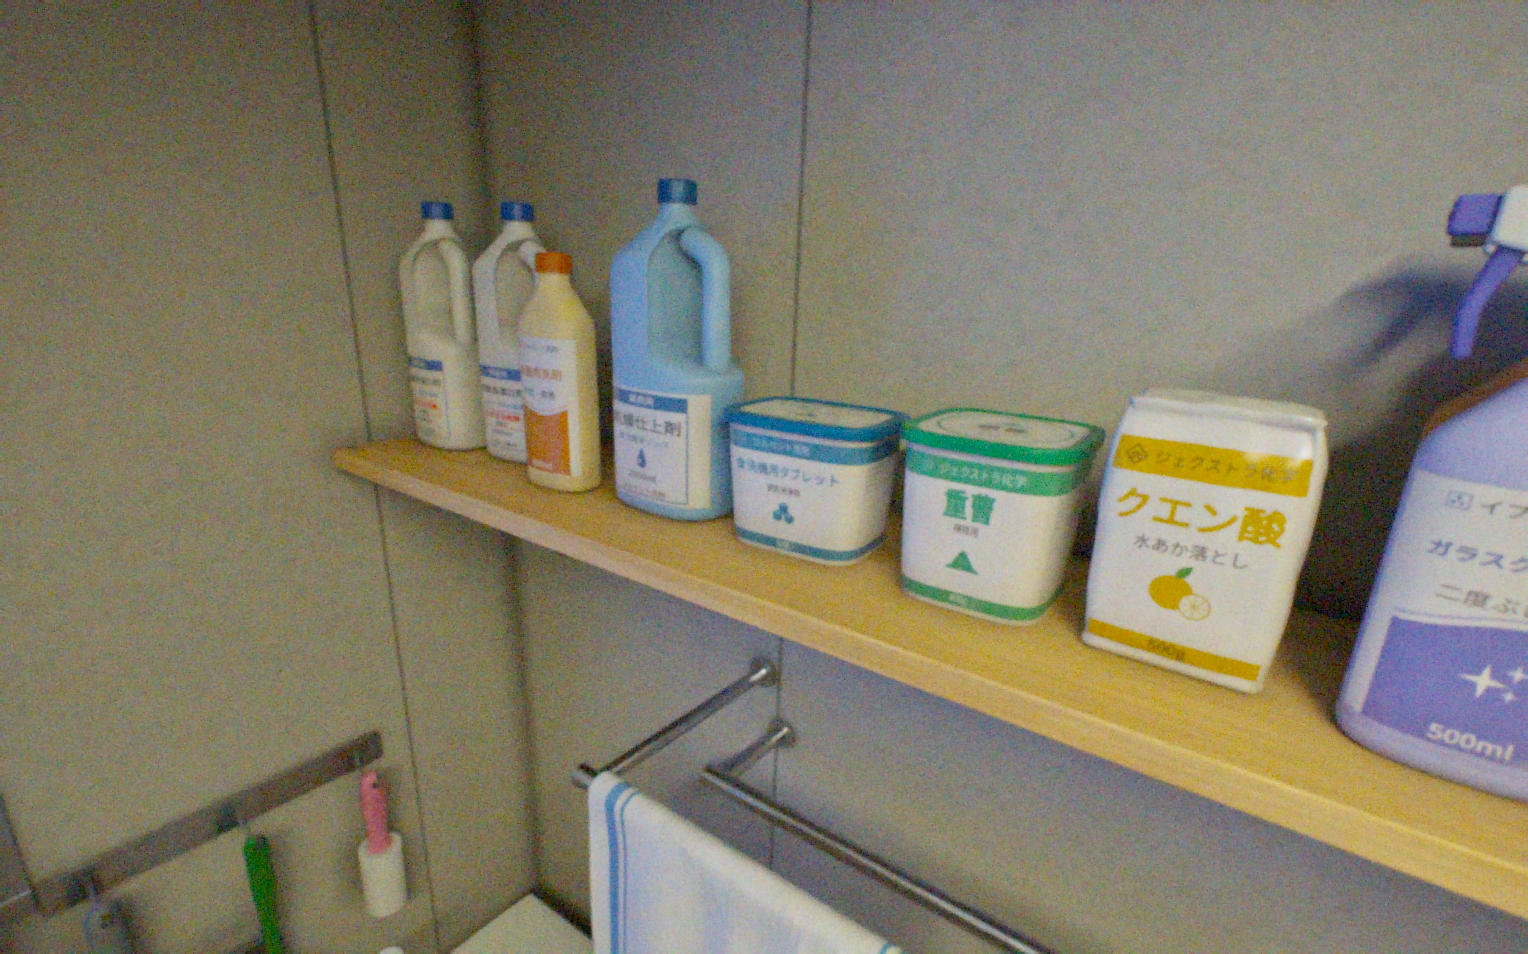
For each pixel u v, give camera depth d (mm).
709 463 626
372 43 813
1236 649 394
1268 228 478
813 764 833
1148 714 379
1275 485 367
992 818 707
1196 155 492
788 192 685
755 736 881
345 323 851
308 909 966
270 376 801
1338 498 488
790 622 484
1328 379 477
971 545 467
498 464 808
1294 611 508
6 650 676
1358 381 468
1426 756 335
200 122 708
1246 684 397
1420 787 330
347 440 881
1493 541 305
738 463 577
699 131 730
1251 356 499
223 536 797
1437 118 421
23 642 685
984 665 421
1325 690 408
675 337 636
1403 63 424
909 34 587
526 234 764
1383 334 456
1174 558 399
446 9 868
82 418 685
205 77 704
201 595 793
